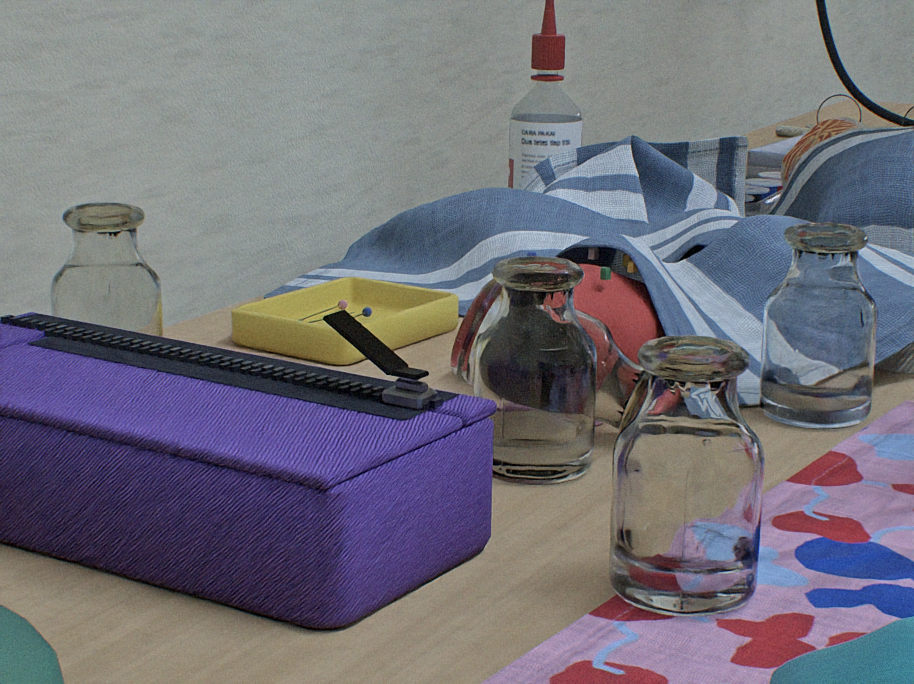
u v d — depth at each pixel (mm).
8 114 666
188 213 769
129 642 424
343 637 428
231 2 775
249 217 808
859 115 1356
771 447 574
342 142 867
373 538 433
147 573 453
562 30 1060
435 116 943
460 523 466
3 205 670
